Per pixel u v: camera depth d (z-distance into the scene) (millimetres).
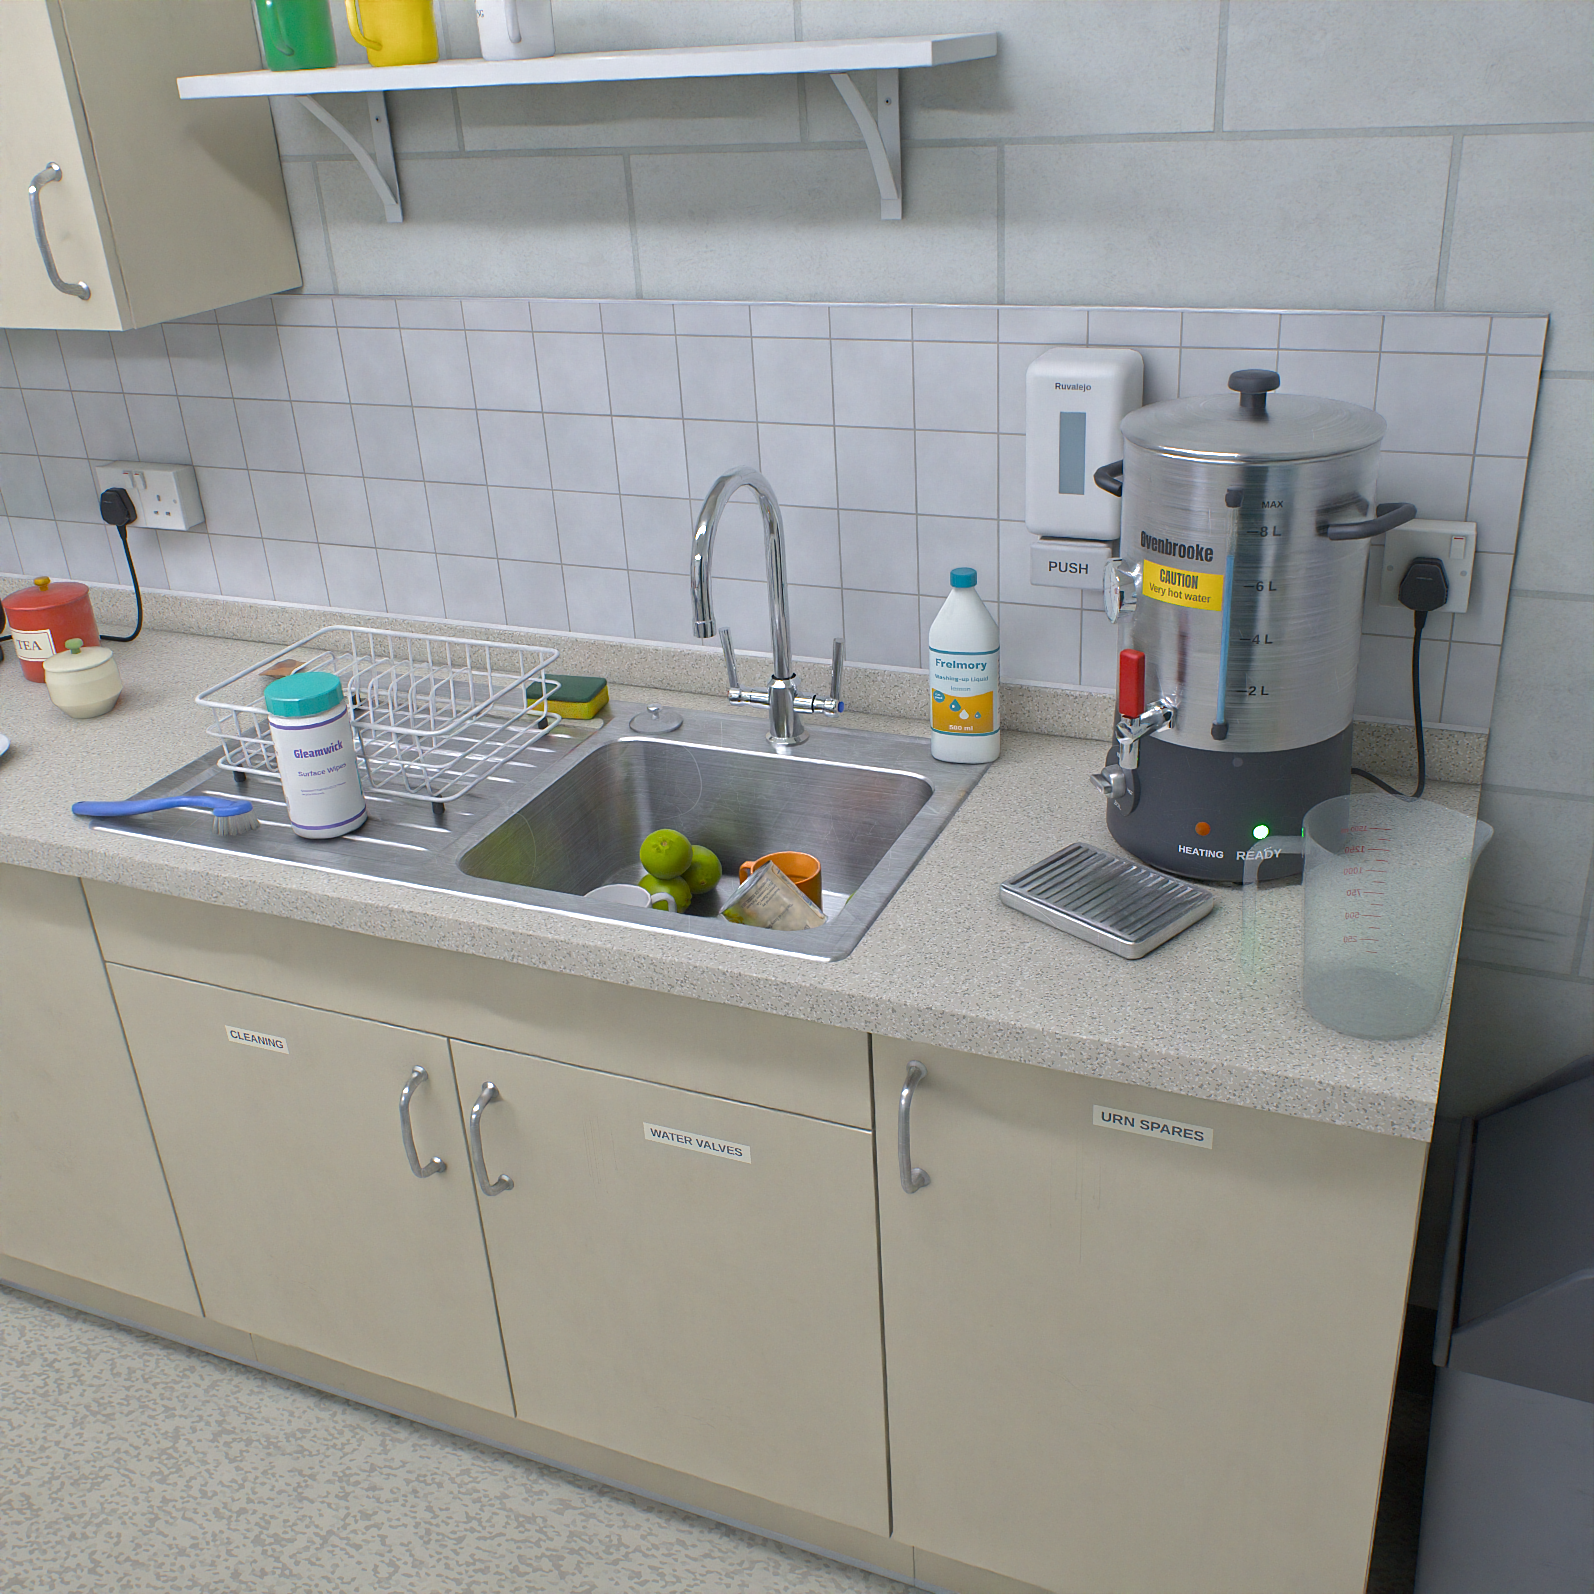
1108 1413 1631
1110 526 1737
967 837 1740
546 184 1942
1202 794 1570
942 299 1810
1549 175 1529
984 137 1718
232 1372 2342
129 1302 2412
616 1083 1710
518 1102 1784
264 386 2226
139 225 1880
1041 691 1944
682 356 1955
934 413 1859
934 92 1719
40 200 1845
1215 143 1632
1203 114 1625
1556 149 1518
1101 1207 1522
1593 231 1534
